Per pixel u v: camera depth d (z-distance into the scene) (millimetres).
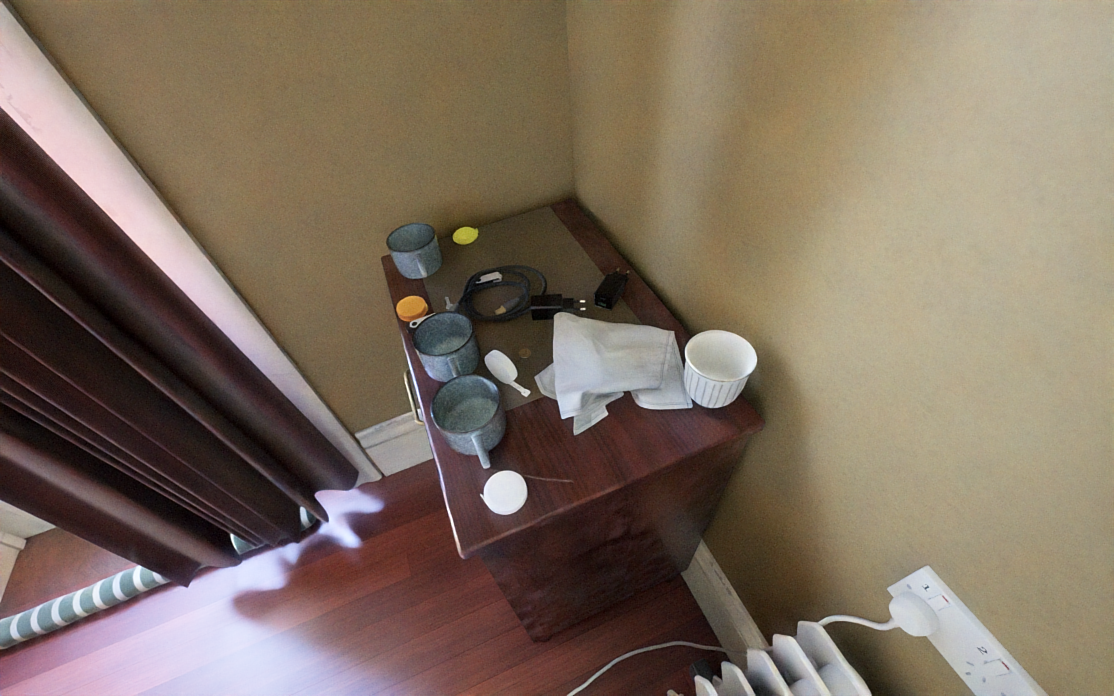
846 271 434
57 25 577
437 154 857
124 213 730
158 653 1199
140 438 879
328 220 867
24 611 1303
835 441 525
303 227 859
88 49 601
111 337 726
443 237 981
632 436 597
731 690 596
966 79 299
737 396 621
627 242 860
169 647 1206
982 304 335
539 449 598
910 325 392
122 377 816
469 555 530
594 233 891
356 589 1255
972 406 367
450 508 557
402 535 1340
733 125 505
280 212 826
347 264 942
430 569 1270
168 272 815
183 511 1127
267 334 966
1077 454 312
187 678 1156
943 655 472
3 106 598
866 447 485
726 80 492
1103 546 316
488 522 541
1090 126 254
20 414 809
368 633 1182
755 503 746
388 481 1457
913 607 467
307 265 912
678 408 616
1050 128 269
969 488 393
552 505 547
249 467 1129
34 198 599
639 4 586
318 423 1204
